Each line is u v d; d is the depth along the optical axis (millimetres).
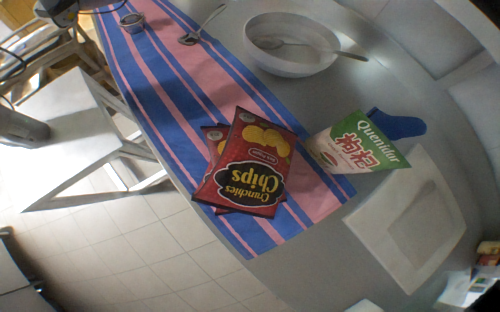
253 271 268
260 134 251
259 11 564
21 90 830
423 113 425
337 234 299
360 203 321
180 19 532
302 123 398
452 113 346
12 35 583
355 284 239
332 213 319
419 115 421
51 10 210
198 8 563
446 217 253
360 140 232
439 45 302
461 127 331
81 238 896
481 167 282
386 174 352
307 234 301
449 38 265
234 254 284
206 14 547
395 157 202
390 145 200
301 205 325
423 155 351
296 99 422
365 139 227
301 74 413
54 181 336
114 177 978
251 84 433
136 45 480
